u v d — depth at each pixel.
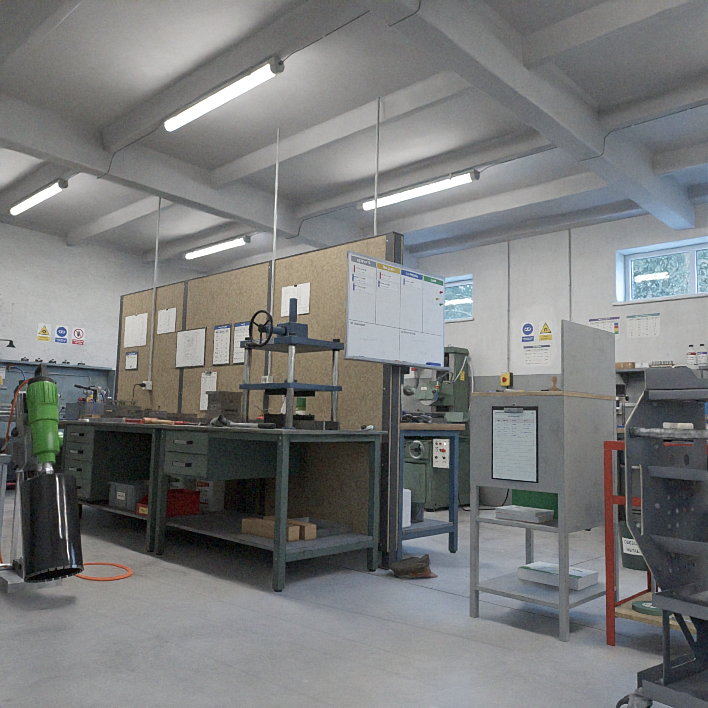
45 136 4.823
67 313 7.894
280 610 2.982
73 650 2.415
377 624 2.812
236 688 2.112
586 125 4.275
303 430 3.428
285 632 2.677
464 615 2.975
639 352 5.998
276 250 8.230
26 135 4.728
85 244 8.098
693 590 2.018
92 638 2.549
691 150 4.912
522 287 6.895
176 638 2.573
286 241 7.836
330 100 4.480
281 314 4.720
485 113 4.558
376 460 3.858
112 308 8.302
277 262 4.817
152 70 4.208
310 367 4.462
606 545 2.664
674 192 5.422
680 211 5.509
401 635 2.676
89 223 7.473
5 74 4.067
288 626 2.755
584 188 5.488
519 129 4.766
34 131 4.769
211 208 5.867
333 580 3.563
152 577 3.530
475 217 6.261
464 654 2.474
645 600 2.803
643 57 3.819
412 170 5.501
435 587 3.467
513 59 3.639
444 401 7.026
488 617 2.954
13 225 7.510
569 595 2.821
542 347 6.670
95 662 2.304
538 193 5.775
